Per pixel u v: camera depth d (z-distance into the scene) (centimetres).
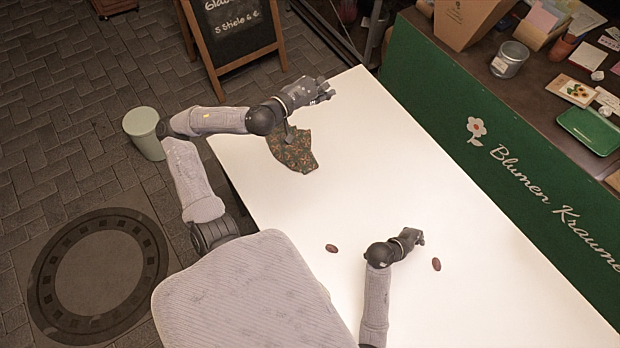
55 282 191.2
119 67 264.5
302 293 77.9
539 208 145.7
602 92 136.7
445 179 131.4
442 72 154.1
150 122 203.7
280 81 257.5
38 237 203.0
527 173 142.1
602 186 118.6
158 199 213.6
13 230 205.3
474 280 114.2
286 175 132.7
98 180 220.0
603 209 122.1
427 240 120.6
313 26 268.5
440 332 107.1
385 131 141.7
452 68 148.4
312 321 74.9
